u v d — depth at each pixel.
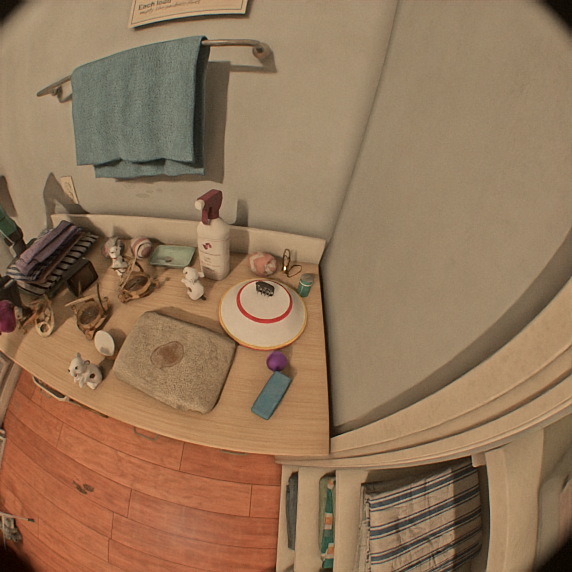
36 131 0.337
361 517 0.255
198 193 0.582
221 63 0.334
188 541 0.532
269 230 0.639
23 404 0.669
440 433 0.134
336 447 0.320
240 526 0.658
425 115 0.211
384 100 0.329
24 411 0.643
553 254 0.072
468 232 0.160
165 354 0.369
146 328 0.398
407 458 0.158
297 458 0.560
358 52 0.302
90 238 0.576
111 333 0.418
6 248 0.700
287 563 0.468
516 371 0.082
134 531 0.477
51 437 0.645
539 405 0.057
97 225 0.609
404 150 0.274
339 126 0.440
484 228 0.139
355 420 0.318
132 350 0.355
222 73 0.353
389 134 0.320
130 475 0.711
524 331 0.083
